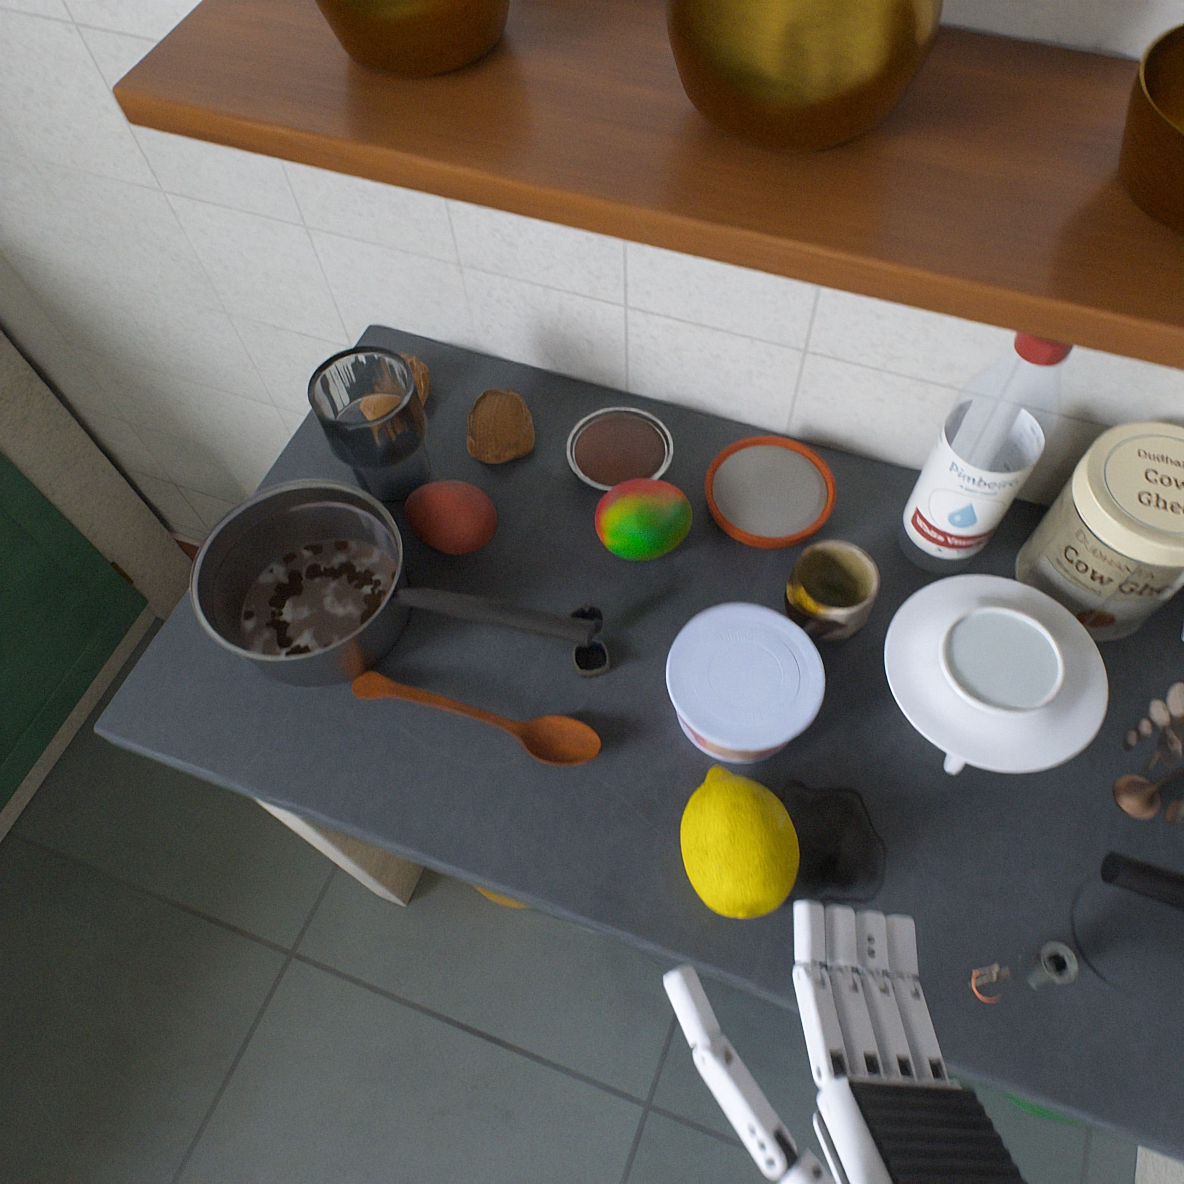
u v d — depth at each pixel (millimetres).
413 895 1406
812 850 635
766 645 653
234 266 900
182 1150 1251
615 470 765
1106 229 411
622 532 684
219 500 1417
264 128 468
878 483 783
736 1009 1316
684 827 600
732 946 607
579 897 625
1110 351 400
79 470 1351
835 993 462
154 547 1555
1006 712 605
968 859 630
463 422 829
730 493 746
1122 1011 581
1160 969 592
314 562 760
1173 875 543
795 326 708
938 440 649
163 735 691
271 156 483
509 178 440
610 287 743
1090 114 450
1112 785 652
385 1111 1266
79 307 1075
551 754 669
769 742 617
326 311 908
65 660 1434
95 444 1367
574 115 461
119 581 1485
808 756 668
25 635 1343
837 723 680
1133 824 638
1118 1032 576
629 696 695
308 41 500
